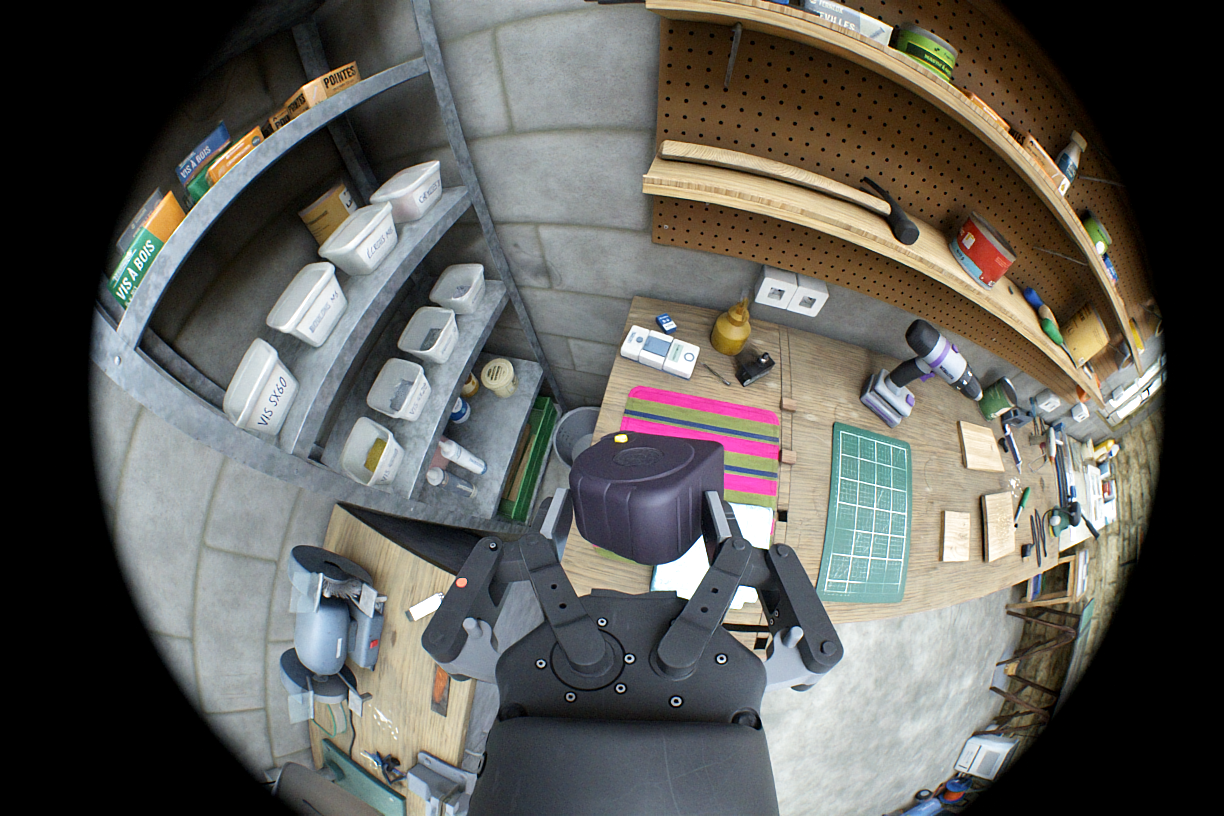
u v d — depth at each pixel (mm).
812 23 101
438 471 694
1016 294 261
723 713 51
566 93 345
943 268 242
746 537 458
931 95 103
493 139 430
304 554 332
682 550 141
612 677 65
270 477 367
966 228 236
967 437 512
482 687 483
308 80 177
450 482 727
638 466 159
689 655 65
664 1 119
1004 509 388
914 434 544
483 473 893
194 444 175
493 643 79
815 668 60
